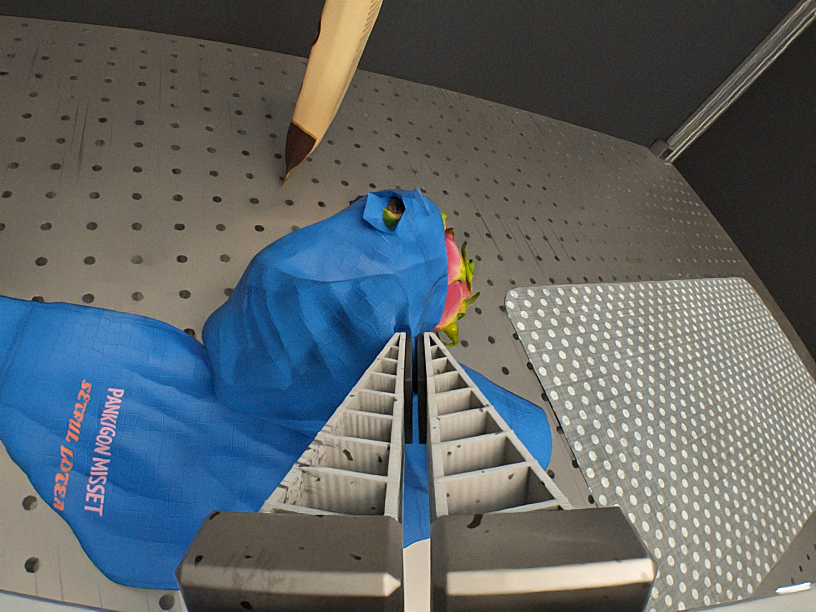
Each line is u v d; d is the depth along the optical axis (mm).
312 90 265
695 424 375
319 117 281
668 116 721
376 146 402
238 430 212
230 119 339
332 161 363
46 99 271
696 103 712
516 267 389
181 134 308
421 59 488
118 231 244
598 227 503
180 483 185
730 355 478
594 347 371
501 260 389
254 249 280
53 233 225
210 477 194
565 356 348
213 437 205
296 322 155
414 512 227
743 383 457
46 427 164
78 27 325
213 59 375
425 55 485
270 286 162
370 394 96
